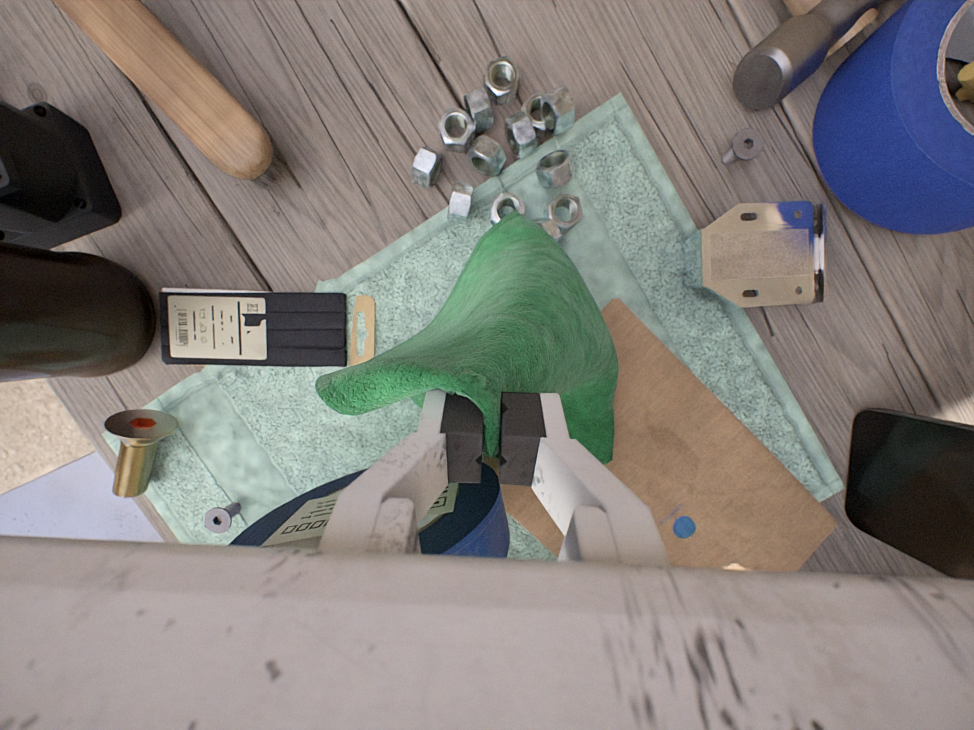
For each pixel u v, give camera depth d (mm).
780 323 213
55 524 313
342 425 219
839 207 208
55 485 310
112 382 222
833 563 227
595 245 207
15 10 202
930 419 181
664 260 207
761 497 218
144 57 170
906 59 158
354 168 208
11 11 202
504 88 193
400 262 209
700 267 188
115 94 206
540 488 84
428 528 132
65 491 310
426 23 200
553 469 76
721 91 202
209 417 220
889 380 216
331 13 200
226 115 172
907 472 189
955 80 200
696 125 204
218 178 210
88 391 223
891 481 197
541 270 149
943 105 156
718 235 187
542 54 201
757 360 212
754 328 210
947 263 209
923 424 182
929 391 219
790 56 171
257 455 221
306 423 219
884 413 200
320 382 92
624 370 212
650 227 206
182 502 225
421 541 124
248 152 175
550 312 128
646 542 58
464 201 186
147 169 210
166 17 202
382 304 212
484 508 139
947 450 173
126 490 208
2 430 1141
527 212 206
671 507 220
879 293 214
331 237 212
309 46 202
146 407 219
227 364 214
